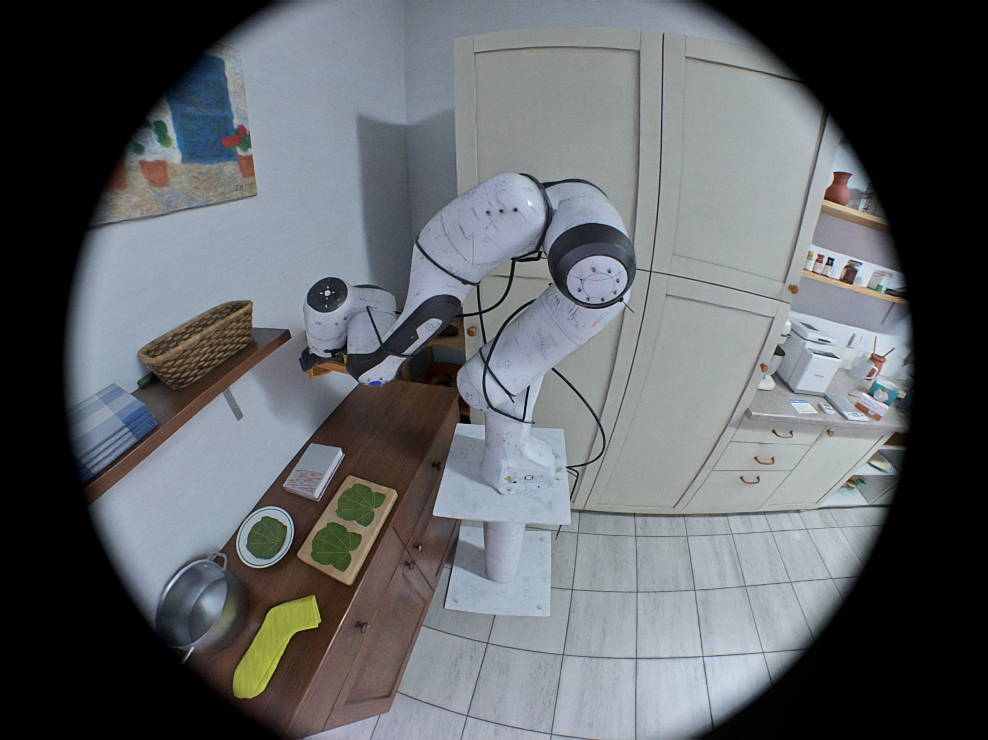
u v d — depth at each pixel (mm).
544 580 1201
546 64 530
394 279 1397
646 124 556
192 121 314
